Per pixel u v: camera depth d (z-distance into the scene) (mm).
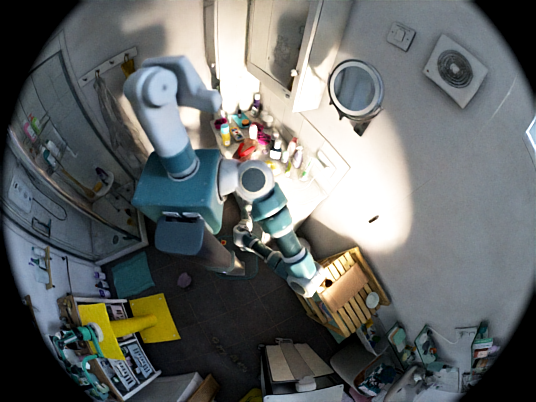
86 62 387
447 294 382
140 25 500
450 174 340
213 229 439
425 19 152
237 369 977
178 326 1111
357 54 448
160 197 296
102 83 610
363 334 831
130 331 653
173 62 150
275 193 391
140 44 640
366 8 280
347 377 718
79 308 376
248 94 1227
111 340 379
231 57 880
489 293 168
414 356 531
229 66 935
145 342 896
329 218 1115
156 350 893
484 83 115
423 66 271
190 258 366
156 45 738
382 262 763
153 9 446
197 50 983
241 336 1177
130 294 1128
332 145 823
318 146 917
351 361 932
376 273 830
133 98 149
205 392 632
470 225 293
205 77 1253
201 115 1594
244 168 373
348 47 459
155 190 301
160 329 1033
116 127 943
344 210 937
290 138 1150
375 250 793
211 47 851
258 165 377
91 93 628
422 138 397
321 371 547
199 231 321
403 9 183
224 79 1007
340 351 1122
